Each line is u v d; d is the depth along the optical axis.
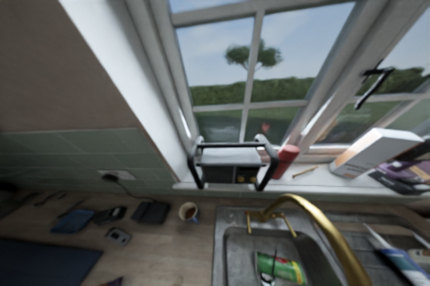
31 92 0.214
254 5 0.216
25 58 0.172
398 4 0.189
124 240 0.411
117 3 0.196
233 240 0.513
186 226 0.451
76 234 0.455
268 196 0.506
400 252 0.315
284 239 0.502
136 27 0.232
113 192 0.634
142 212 0.459
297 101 0.347
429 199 0.430
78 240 0.436
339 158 0.444
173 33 0.252
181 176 0.478
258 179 0.457
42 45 0.158
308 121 0.390
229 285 0.399
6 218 0.541
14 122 0.279
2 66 0.183
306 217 0.446
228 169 0.332
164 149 0.345
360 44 0.242
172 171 0.412
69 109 0.237
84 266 0.357
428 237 0.366
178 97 0.362
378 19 0.214
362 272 0.123
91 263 0.362
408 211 0.440
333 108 0.328
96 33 0.163
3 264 0.376
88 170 0.439
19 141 0.325
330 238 0.151
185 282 0.322
